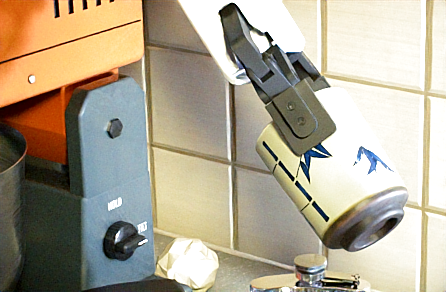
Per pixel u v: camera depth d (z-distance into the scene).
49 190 1.146
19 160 1.007
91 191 1.129
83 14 1.067
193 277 1.245
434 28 1.157
